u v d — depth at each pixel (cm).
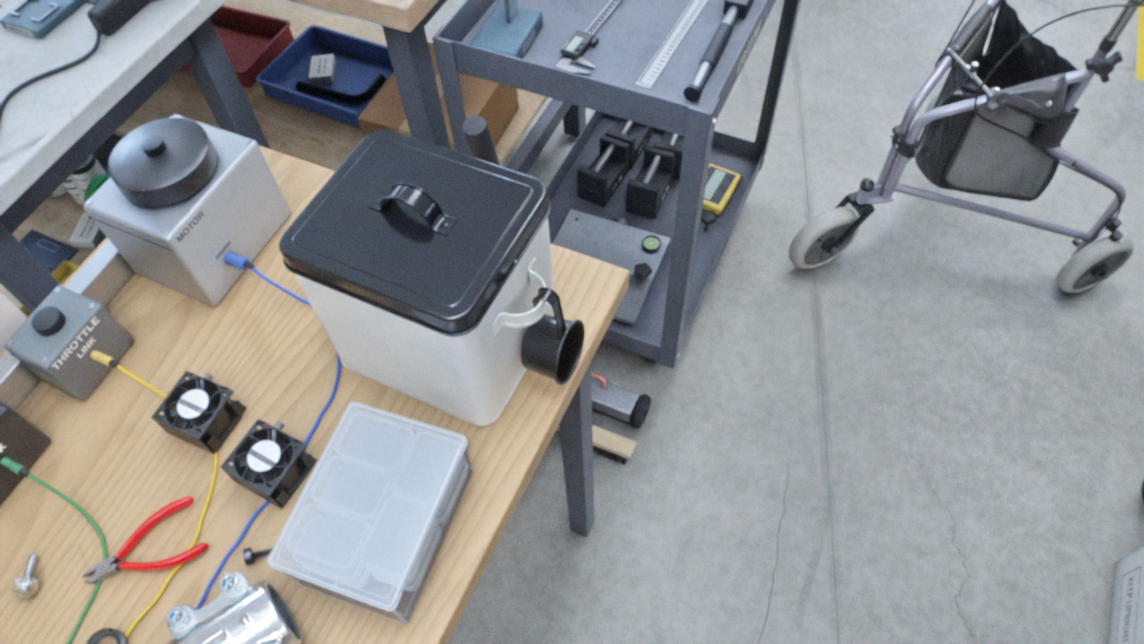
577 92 117.7
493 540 78.0
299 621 73.4
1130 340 185.1
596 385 176.4
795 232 206.0
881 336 188.1
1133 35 246.6
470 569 75.6
